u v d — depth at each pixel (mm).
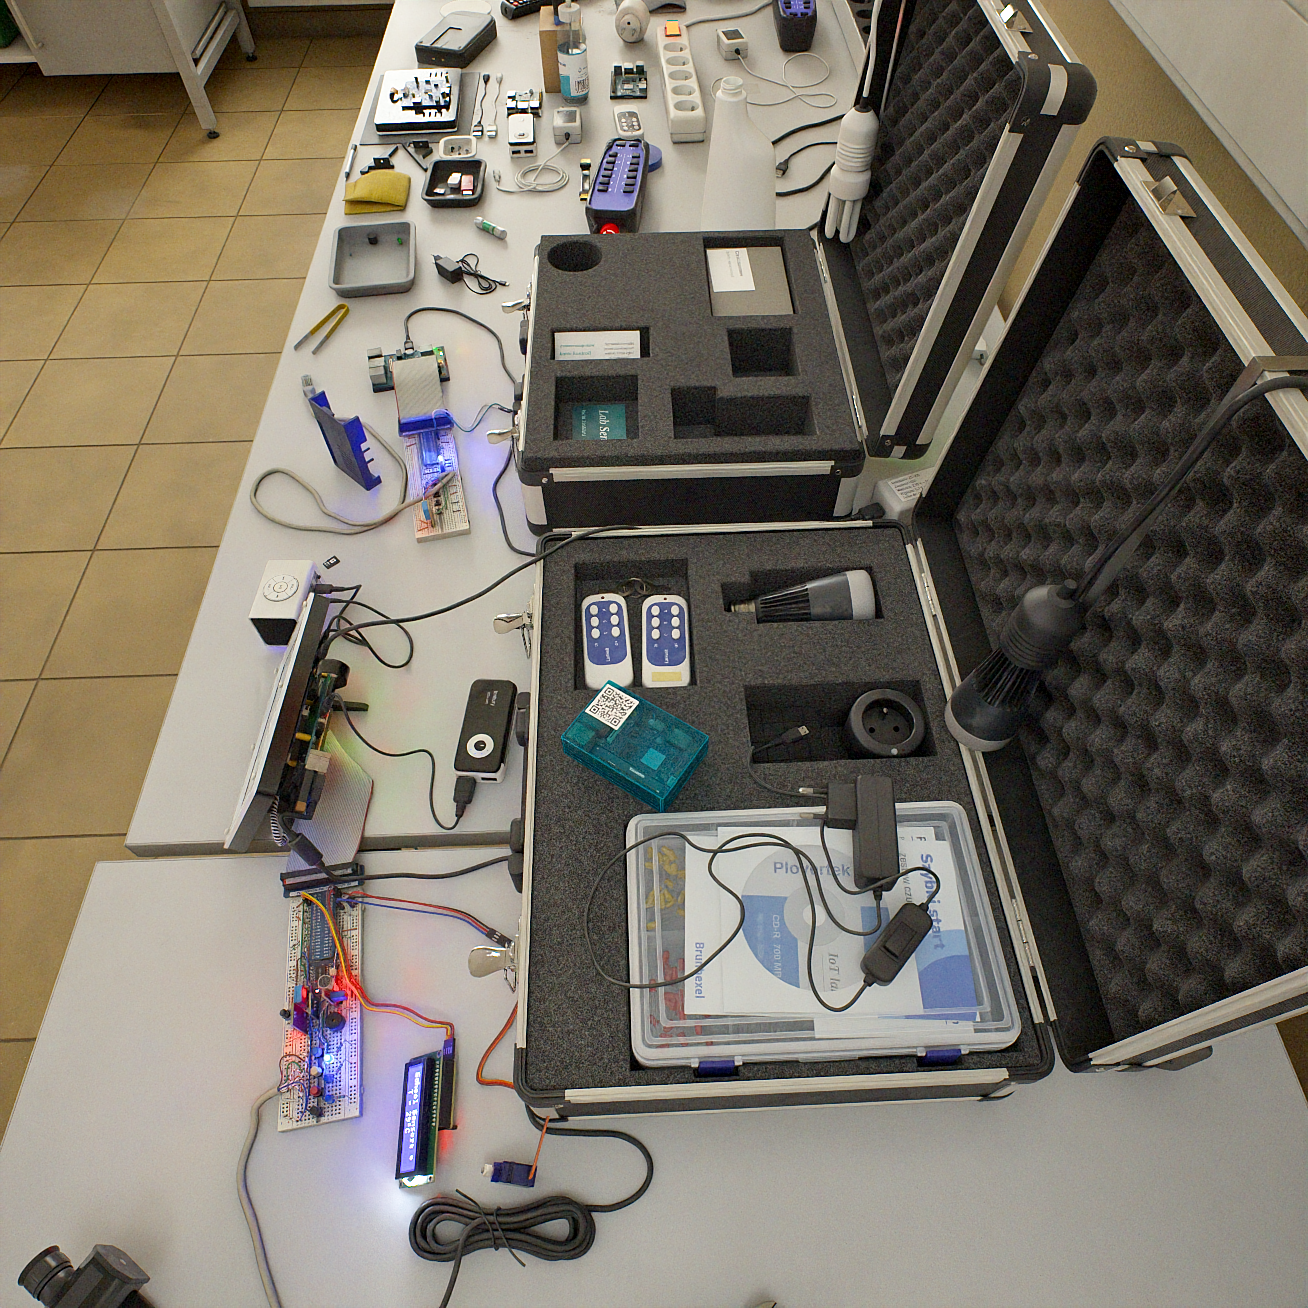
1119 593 572
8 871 1497
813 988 552
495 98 1466
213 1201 589
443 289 1168
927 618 736
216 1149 606
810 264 1002
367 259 1204
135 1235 578
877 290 950
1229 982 450
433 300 1154
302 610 814
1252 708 447
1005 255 669
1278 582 435
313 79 3154
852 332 942
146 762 1612
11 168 2820
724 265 1015
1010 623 567
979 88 719
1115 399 561
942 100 797
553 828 637
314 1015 634
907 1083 538
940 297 696
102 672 1724
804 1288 559
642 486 856
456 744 782
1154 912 520
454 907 699
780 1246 572
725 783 656
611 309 958
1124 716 539
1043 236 1096
